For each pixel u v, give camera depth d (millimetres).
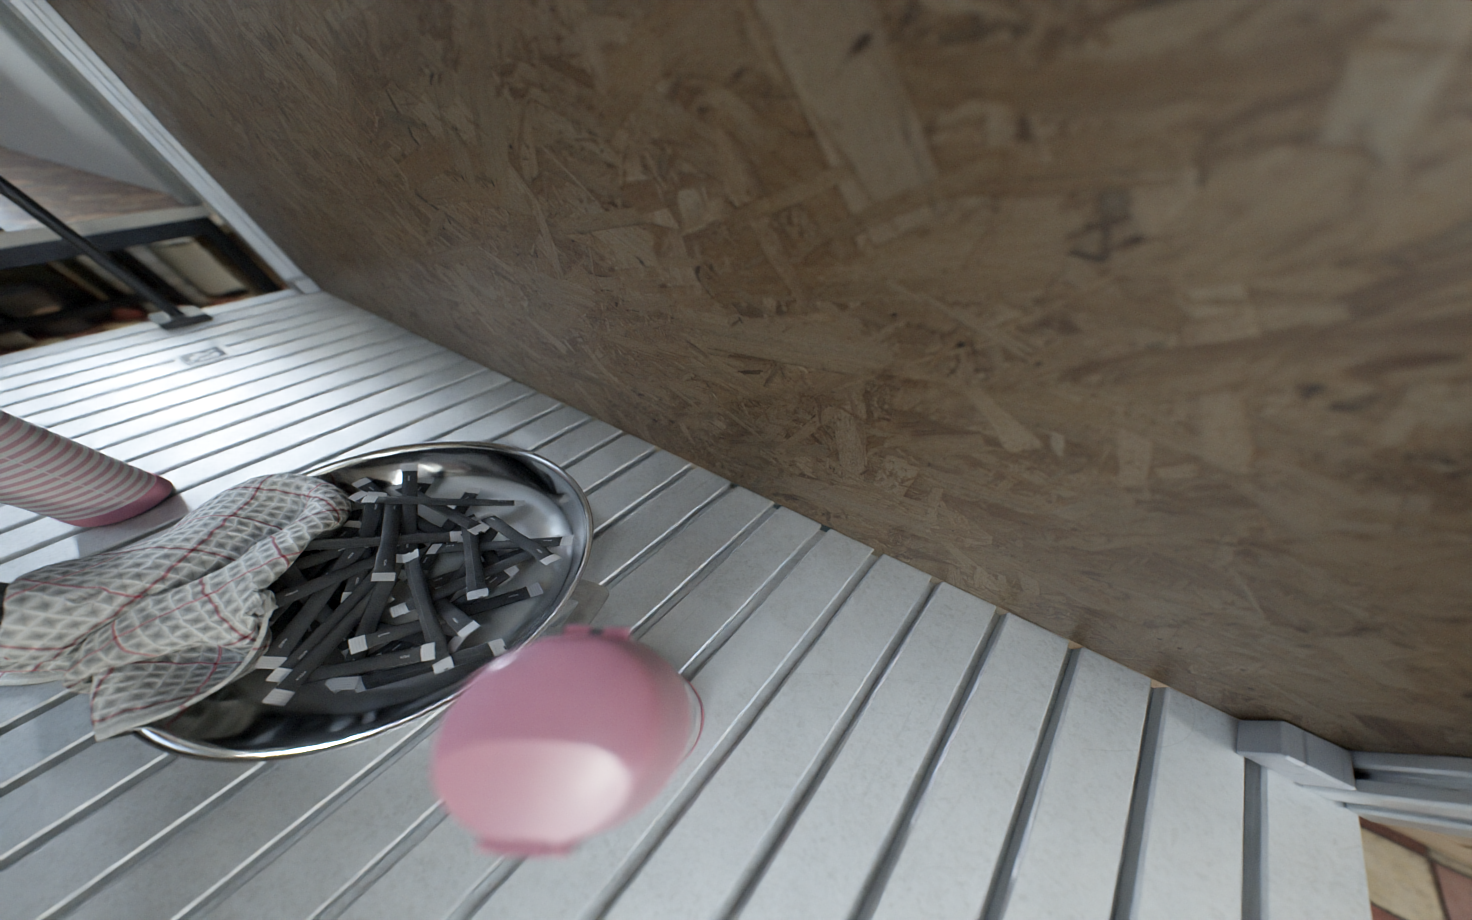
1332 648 189
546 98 198
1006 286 152
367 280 548
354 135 311
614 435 451
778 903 201
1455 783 194
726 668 278
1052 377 167
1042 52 108
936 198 144
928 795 231
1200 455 159
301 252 619
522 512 365
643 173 200
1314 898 203
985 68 116
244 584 245
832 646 289
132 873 207
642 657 127
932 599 316
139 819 221
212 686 235
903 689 270
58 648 222
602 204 229
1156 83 102
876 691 269
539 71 190
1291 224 107
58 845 214
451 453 371
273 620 263
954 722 260
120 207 976
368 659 250
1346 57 87
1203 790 233
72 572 238
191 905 199
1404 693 186
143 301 2077
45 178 1196
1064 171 122
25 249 867
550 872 208
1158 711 265
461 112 235
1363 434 129
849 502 316
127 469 359
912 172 142
